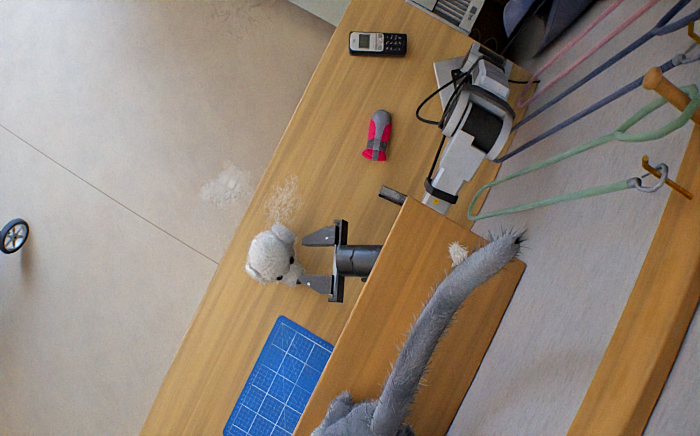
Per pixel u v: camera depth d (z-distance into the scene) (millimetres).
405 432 562
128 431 1691
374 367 607
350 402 565
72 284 1721
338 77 1013
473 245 613
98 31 1770
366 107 1009
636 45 446
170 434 980
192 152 1739
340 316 987
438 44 1013
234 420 977
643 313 313
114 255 1724
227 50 1756
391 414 501
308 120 1009
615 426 286
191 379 985
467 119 635
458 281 451
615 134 407
